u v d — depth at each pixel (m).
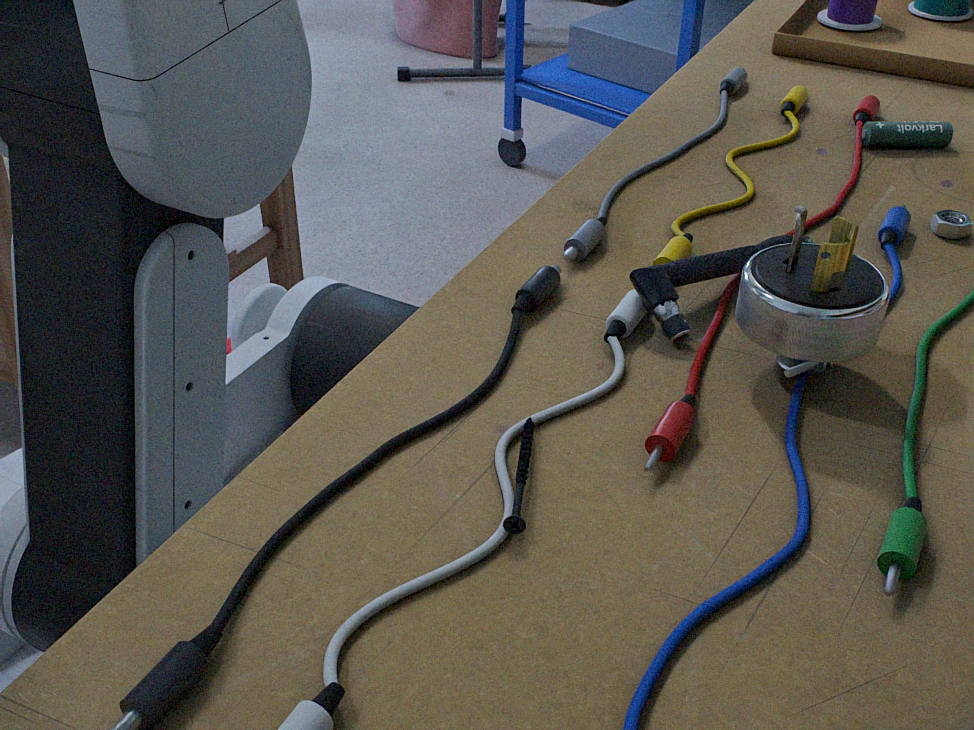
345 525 0.362
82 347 0.730
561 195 0.570
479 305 0.478
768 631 0.326
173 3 0.598
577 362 0.443
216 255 0.748
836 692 0.308
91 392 0.740
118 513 0.766
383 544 0.355
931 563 0.350
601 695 0.306
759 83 0.710
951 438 0.404
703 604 0.330
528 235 0.533
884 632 0.326
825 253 0.428
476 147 2.561
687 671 0.314
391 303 1.106
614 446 0.398
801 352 0.404
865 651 0.320
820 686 0.310
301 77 0.721
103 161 0.660
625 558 0.351
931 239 0.534
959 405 0.421
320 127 2.651
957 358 0.448
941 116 0.666
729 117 0.662
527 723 0.298
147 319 0.705
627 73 2.278
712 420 0.412
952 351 0.452
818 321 0.395
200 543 0.355
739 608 0.334
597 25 2.321
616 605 0.334
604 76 2.323
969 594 0.339
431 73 2.911
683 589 0.340
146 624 0.326
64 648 0.318
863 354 0.409
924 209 0.561
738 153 0.613
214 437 0.808
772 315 0.403
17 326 0.769
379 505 0.371
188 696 0.304
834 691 0.308
